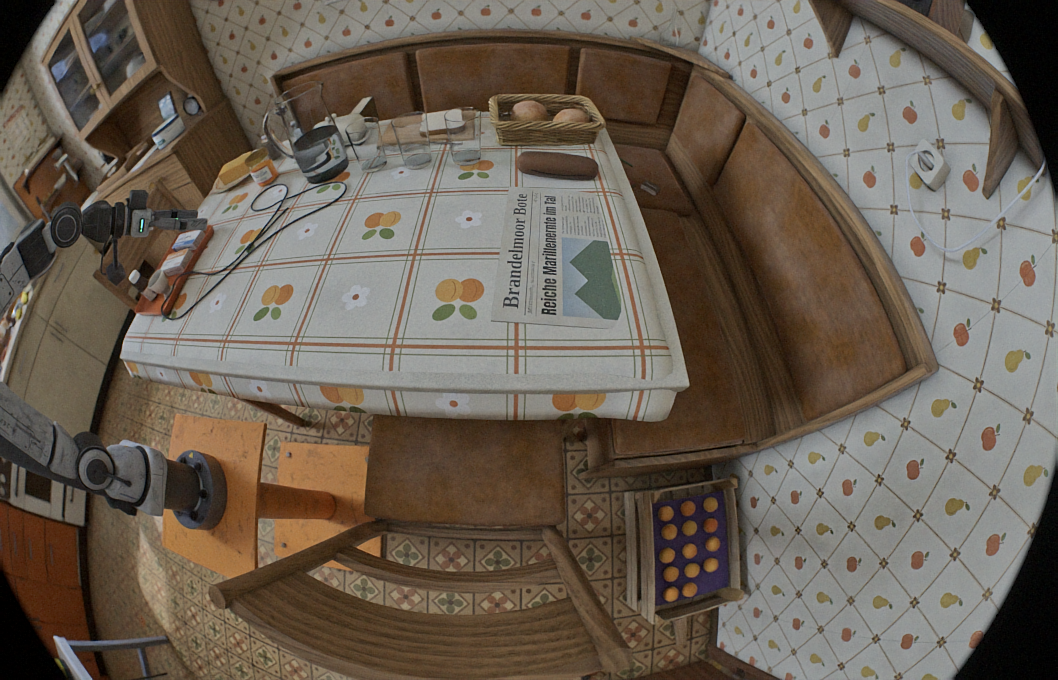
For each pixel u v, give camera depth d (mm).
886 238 327
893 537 232
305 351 401
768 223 637
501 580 358
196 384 414
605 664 151
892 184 284
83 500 602
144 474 278
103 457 202
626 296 442
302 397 411
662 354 397
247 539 411
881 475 312
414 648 193
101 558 521
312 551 320
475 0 742
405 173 601
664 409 399
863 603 228
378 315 432
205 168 880
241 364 394
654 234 919
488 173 593
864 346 368
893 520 248
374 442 621
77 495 564
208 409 1077
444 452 615
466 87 1007
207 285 472
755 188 666
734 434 622
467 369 395
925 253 238
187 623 558
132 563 606
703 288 821
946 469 162
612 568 854
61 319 645
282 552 822
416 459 607
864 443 375
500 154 629
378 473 590
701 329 757
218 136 900
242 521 426
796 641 346
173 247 506
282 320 428
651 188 1006
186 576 683
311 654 149
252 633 634
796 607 406
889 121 240
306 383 395
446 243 498
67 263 660
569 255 479
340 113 1046
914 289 273
